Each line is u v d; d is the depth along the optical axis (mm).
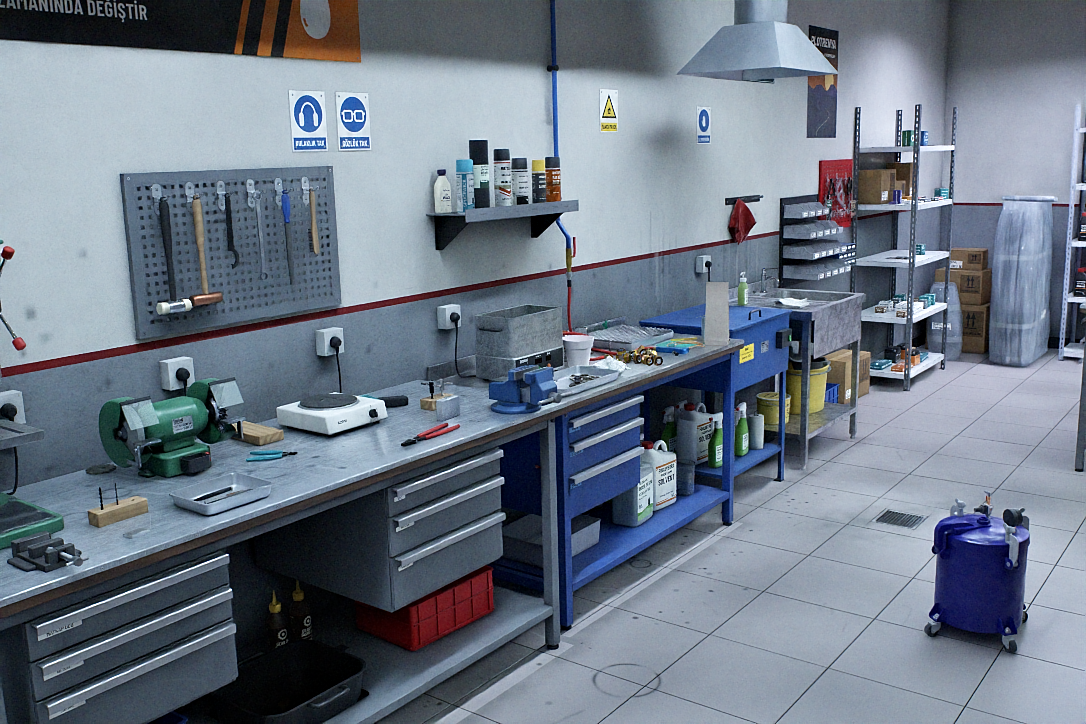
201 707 2999
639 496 4347
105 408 2728
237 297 3214
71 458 2847
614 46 4766
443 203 3879
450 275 4022
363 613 3442
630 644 3681
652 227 5192
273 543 3274
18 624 2106
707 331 4553
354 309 3638
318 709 2871
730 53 4668
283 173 3308
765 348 5084
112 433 2728
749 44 4641
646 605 3995
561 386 3829
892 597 3998
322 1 3384
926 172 8636
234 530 2456
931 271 9014
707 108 5517
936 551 3622
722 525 4823
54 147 2722
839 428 6421
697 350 4449
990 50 8592
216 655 2483
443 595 3383
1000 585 3522
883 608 3907
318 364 3531
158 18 2921
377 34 3595
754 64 4546
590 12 4589
